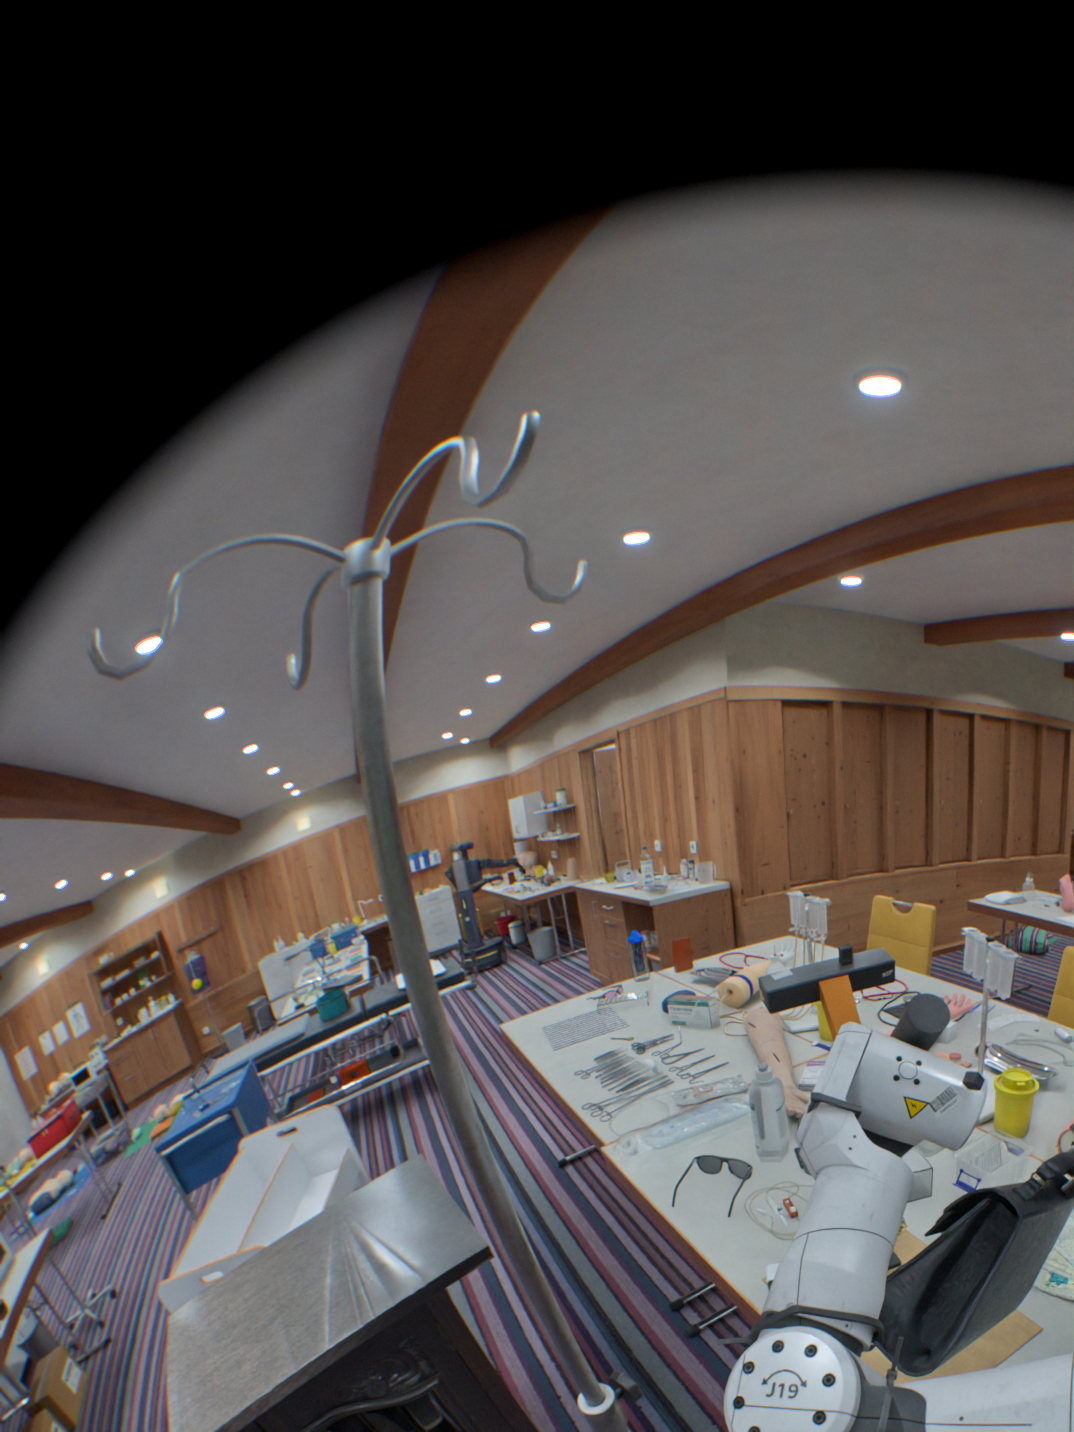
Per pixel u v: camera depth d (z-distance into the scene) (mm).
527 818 5739
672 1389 1847
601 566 1711
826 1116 434
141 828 2161
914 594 2659
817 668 3173
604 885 4143
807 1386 319
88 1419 1253
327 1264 975
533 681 3677
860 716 3618
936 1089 470
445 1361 1143
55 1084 3070
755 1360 338
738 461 1013
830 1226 409
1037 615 2828
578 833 5321
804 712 3358
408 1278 956
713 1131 1618
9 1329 791
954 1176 1448
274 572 627
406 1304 924
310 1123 1754
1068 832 5563
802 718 3375
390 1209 1115
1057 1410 288
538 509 1033
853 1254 400
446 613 1673
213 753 1825
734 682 2919
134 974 3858
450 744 5565
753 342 419
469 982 3329
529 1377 1852
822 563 1819
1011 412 730
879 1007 2271
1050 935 5341
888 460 1068
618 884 4100
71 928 2792
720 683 2936
